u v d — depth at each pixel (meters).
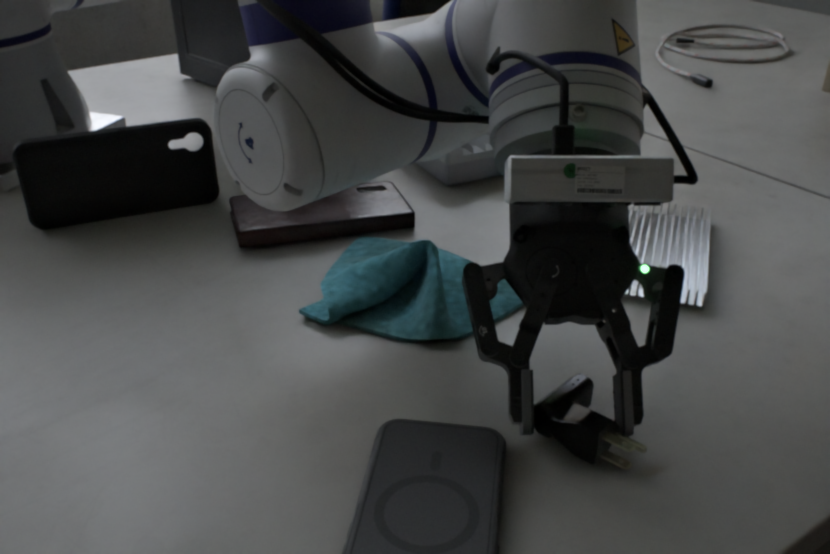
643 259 0.662
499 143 0.519
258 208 0.738
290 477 0.468
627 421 0.475
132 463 0.479
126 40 2.921
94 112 1.040
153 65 1.233
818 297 0.638
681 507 0.447
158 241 0.726
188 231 0.743
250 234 0.701
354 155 0.534
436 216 0.769
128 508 0.448
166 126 0.743
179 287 0.656
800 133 0.963
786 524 0.436
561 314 0.494
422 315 0.590
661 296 0.493
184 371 0.557
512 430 0.503
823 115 1.019
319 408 0.522
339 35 0.519
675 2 1.623
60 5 0.879
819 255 0.699
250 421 0.511
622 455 0.483
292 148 0.503
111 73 1.196
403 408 0.522
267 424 0.509
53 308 0.629
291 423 0.509
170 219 0.766
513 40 0.516
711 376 0.550
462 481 0.448
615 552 0.420
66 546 0.424
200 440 0.496
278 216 0.724
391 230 0.744
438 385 0.543
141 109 1.050
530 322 0.487
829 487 0.459
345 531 0.433
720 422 0.508
